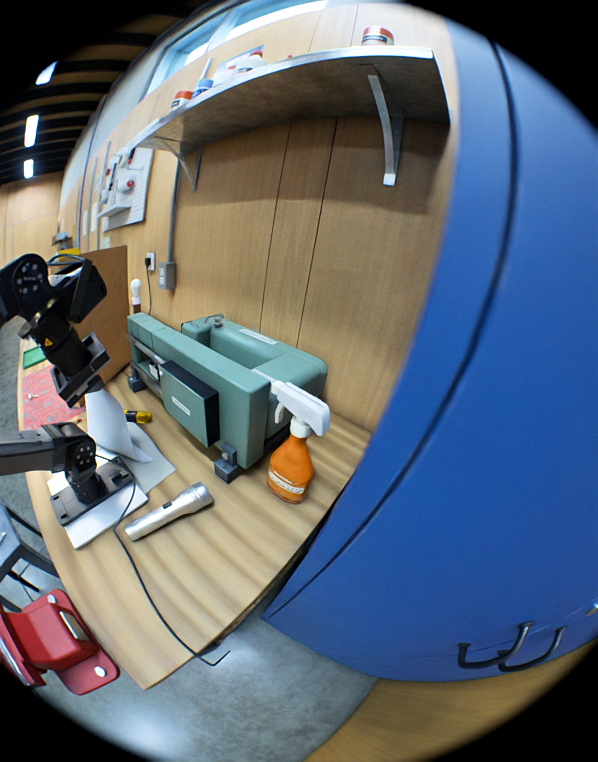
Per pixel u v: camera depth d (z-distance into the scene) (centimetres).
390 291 48.7
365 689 44.9
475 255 6.6
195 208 70.9
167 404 47.1
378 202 41.4
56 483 31.9
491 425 8.3
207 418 39.6
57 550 22.3
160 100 53.9
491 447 8.6
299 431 35.3
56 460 23.6
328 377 66.8
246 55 27.4
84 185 148.5
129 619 18.8
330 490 47.0
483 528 9.7
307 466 38.8
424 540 12.5
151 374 57.0
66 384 25.4
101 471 37.4
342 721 28.7
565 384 5.6
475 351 8.0
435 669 20.3
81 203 156.5
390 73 13.3
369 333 55.4
